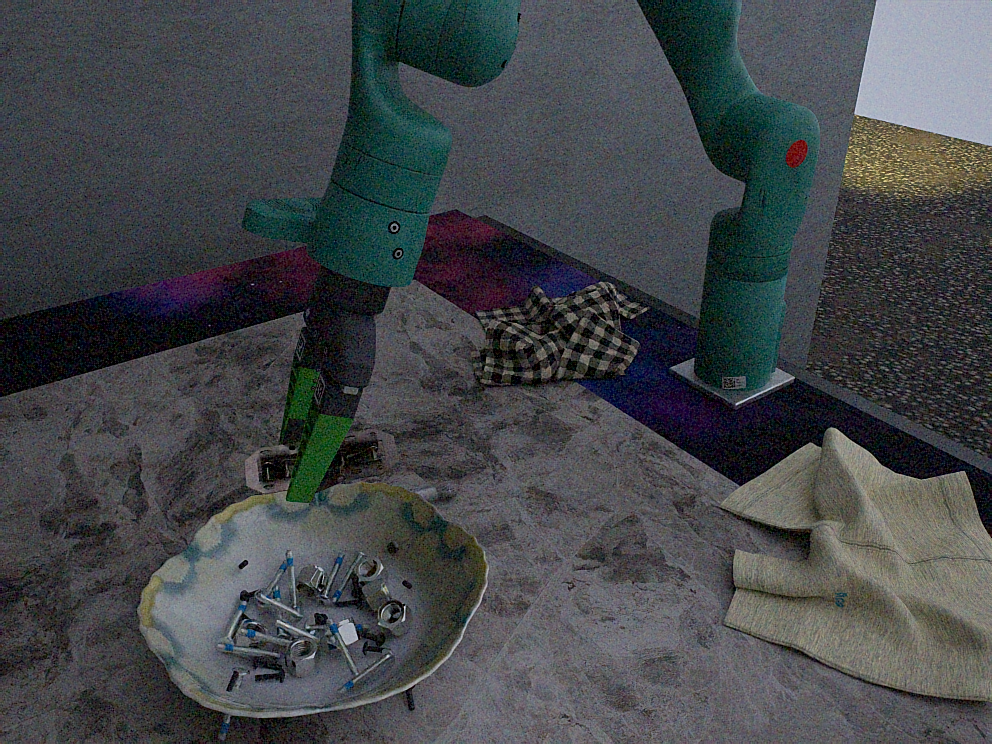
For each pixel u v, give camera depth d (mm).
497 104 1777
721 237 988
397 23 535
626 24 1877
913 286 3385
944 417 2599
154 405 1058
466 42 531
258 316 1265
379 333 1215
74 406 1058
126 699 689
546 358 1089
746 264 982
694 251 2302
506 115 1800
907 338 3023
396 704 682
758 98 941
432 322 1242
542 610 766
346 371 581
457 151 1769
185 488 918
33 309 1438
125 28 1347
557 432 1002
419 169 565
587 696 687
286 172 1584
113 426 1020
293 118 1551
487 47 534
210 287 1351
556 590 786
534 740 654
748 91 955
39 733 663
